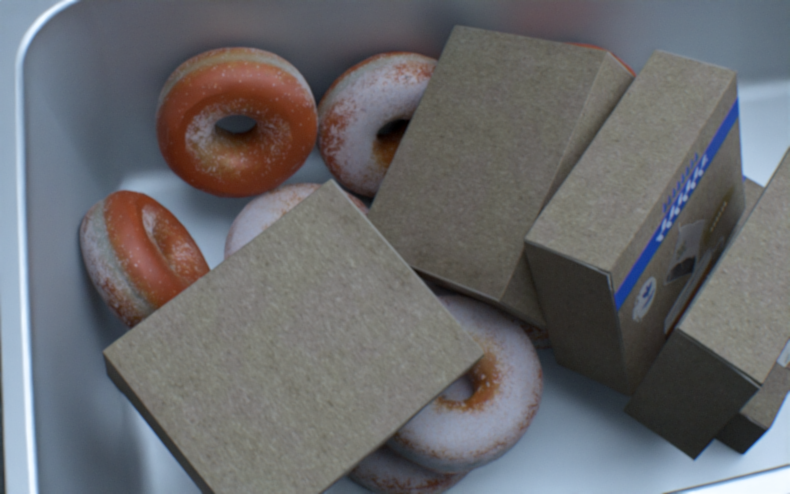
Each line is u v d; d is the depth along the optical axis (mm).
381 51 639
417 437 523
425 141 594
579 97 531
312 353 489
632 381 532
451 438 520
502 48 580
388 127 690
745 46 672
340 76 633
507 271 521
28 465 451
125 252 572
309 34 622
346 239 511
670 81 528
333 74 649
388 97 614
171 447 489
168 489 591
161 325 489
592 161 513
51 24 580
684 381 484
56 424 490
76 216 604
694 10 641
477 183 556
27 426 460
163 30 606
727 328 456
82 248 590
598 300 491
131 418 610
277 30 616
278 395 480
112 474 559
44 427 473
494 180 549
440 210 567
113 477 559
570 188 507
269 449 471
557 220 497
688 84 522
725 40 665
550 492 574
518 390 531
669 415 517
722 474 569
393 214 589
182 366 482
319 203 517
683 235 524
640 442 584
